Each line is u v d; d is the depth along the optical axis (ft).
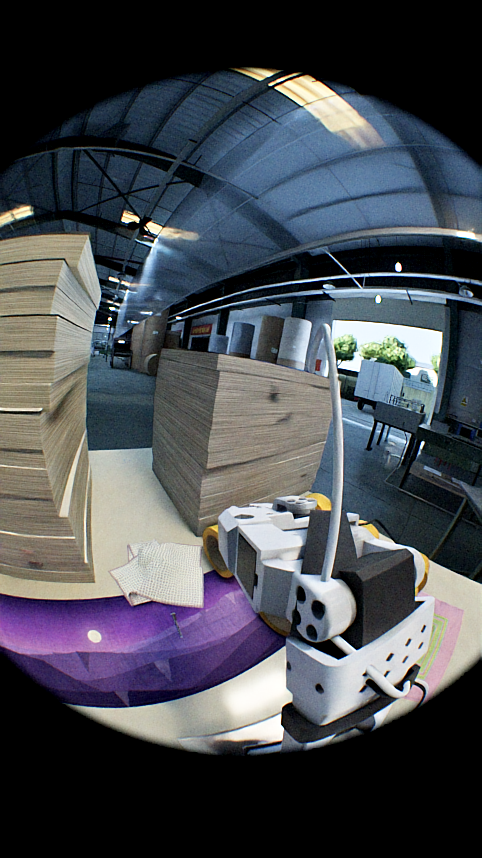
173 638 0.630
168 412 1.809
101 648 0.391
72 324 0.759
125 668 0.335
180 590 0.954
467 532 3.974
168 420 1.831
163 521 1.574
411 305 15.403
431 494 7.190
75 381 1.045
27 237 0.328
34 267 0.391
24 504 0.529
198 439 1.399
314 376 1.844
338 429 0.187
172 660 0.487
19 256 0.348
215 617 0.832
